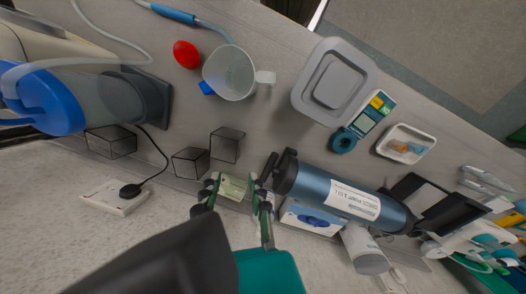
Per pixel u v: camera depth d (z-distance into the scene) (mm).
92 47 250
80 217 271
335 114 199
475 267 568
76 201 291
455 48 878
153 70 311
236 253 78
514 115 1040
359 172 403
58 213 261
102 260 234
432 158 362
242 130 367
